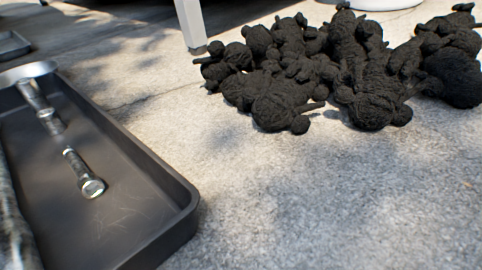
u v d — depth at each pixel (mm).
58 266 264
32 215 322
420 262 227
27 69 681
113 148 410
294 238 259
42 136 465
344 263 234
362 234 253
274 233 266
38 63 685
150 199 318
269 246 256
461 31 438
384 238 248
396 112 361
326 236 256
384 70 341
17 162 413
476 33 430
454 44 439
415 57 326
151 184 336
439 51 400
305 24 534
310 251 247
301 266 237
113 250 270
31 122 511
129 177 353
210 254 257
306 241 255
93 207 319
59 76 557
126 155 386
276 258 246
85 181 320
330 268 233
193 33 657
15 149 443
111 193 334
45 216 318
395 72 330
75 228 298
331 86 443
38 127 492
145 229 285
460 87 364
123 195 329
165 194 317
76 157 377
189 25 642
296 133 380
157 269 252
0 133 492
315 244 251
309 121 377
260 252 252
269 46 493
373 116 342
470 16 533
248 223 279
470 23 522
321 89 432
